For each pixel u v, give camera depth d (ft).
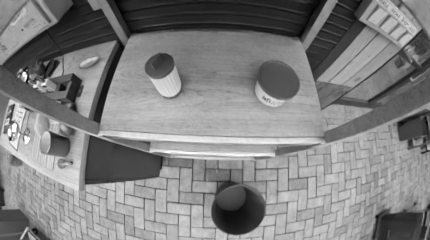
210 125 1.214
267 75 1.100
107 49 1.652
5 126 1.241
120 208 3.622
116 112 1.254
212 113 1.245
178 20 1.523
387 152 3.943
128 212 3.600
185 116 1.238
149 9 1.333
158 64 0.965
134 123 1.221
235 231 2.406
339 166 3.949
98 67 1.558
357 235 2.978
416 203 2.479
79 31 1.397
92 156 1.414
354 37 1.312
